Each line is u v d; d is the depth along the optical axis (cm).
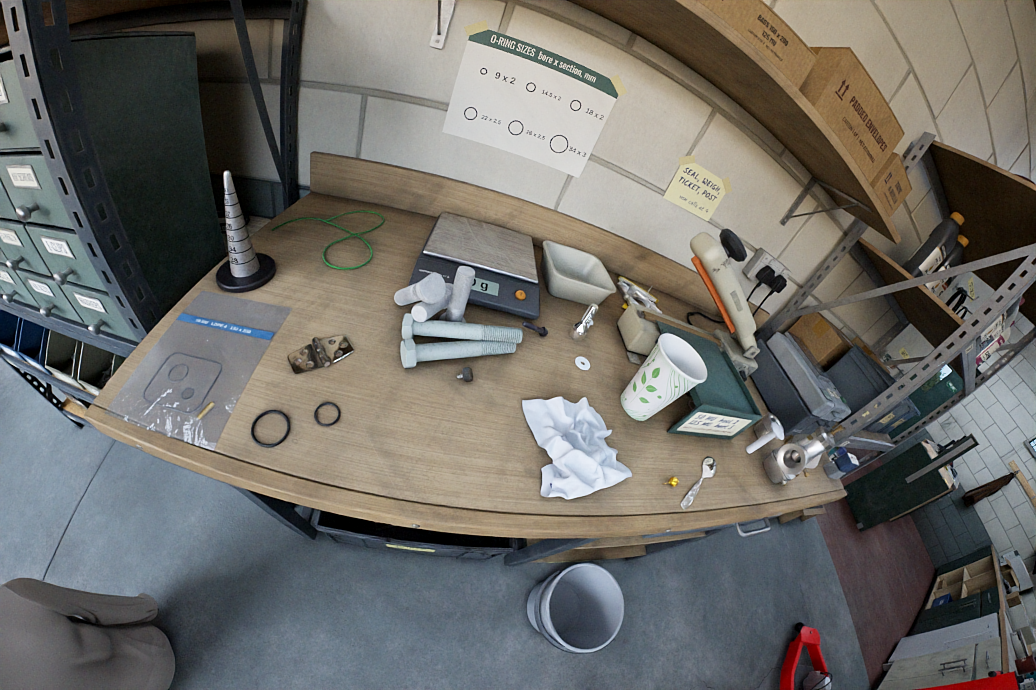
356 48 37.2
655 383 35.3
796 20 27.4
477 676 68.6
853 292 74.4
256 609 59.6
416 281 41.7
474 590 88.5
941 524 177.5
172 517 63.2
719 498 35.2
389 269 44.7
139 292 25.3
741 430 42.2
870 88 22.0
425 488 25.7
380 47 37.8
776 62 24.3
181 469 73.9
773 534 140.5
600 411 39.2
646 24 30.6
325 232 46.2
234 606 57.1
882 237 57.4
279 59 35.6
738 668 81.6
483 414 33.2
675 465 36.9
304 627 62.4
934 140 29.5
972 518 139.2
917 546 182.7
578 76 42.9
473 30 36.9
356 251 45.2
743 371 53.2
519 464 30.5
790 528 147.5
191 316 26.6
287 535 78.6
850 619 104.3
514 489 28.4
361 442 26.4
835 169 36.3
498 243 52.8
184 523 64.3
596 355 47.0
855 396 55.7
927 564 165.0
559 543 66.4
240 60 33.6
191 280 35.4
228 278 31.3
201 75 33.1
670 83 42.1
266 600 62.7
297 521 65.2
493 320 44.4
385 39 36.8
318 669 55.7
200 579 56.8
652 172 56.0
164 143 21.8
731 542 129.5
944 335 43.3
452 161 55.3
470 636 77.3
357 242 47.0
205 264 37.8
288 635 58.9
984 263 23.3
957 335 29.6
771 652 87.7
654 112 46.7
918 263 41.0
